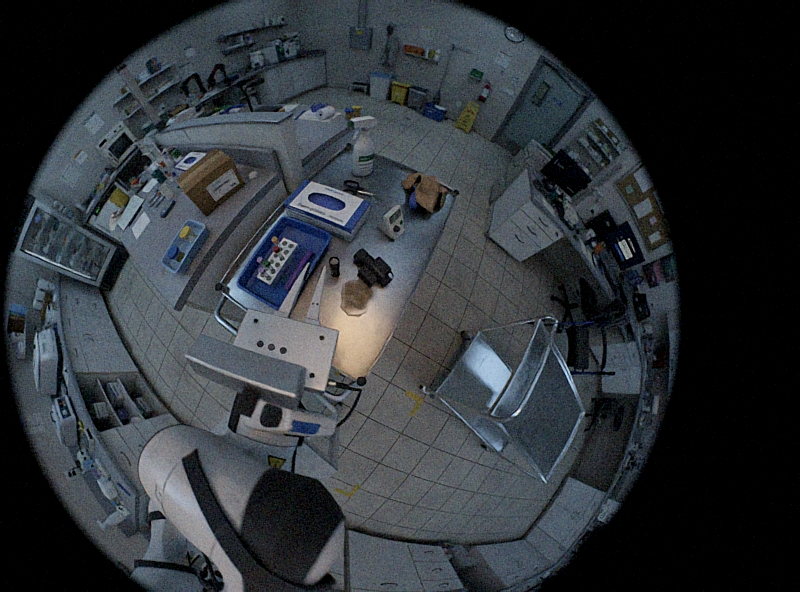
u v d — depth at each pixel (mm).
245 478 84
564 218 698
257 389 112
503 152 1907
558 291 1423
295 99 2153
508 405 555
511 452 1132
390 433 1230
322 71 1854
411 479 1145
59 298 542
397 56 1202
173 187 591
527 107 902
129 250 534
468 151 1814
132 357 1317
